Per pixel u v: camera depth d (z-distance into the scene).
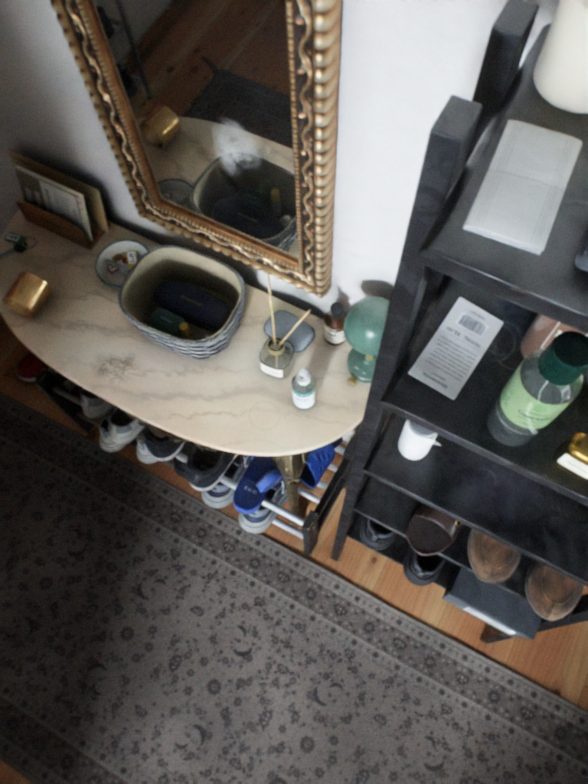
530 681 1.635
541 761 1.566
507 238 0.427
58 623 1.727
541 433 0.668
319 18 0.625
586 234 0.418
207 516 1.827
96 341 1.220
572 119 0.469
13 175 1.414
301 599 1.730
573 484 0.646
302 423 1.142
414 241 0.509
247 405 1.159
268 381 1.176
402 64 0.668
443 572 1.411
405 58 0.660
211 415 1.154
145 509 1.841
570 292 0.413
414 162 0.778
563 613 1.076
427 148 0.425
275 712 1.625
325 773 1.569
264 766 1.579
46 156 1.255
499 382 0.692
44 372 1.603
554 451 0.660
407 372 0.700
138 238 1.311
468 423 0.675
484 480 0.929
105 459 1.903
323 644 1.684
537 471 0.652
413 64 0.661
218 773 1.576
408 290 0.566
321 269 1.035
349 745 1.591
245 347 1.205
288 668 1.664
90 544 1.806
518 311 0.725
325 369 1.182
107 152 1.125
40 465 1.902
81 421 1.869
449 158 0.423
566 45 0.434
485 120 0.517
